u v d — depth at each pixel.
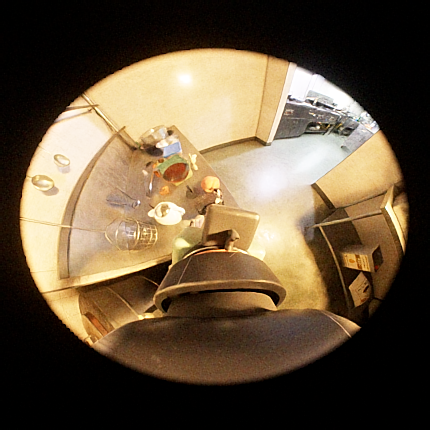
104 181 0.372
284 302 0.711
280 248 0.933
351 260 0.423
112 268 0.261
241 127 1.214
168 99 0.524
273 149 1.397
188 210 0.403
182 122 0.893
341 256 0.541
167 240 0.377
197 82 0.402
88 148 0.269
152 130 0.529
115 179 0.465
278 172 1.225
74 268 0.126
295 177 1.157
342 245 0.582
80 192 0.223
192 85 0.428
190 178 0.458
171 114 0.727
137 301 0.379
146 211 0.444
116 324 0.168
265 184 1.196
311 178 1.108
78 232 0.187
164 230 0.393
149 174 0.540
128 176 0.601
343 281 0.453
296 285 0.754
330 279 0.654
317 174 1.108
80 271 0.139
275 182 1.182
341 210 0.685
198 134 1.171
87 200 0.255
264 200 1.131
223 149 1.555
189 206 0.408
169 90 0.421
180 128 0.974
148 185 0.504
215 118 0.962
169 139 0.571
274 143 1.454
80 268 0.144
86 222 0.231
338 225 0.654
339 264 0.533
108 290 0.341
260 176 1.247
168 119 0.780
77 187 0.189
